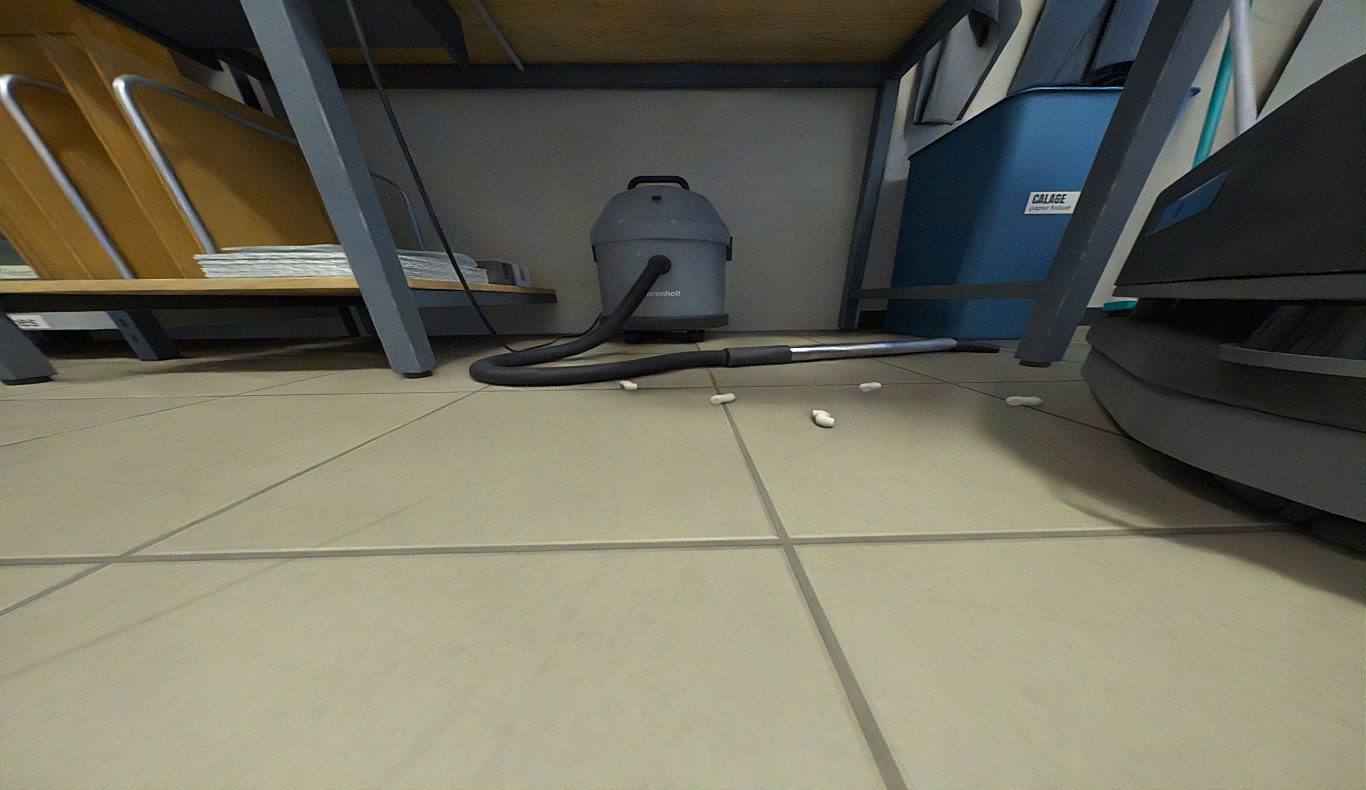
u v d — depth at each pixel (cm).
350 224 42.5
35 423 34.1
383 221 45.2
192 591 13.8
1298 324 12.4
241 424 33.0
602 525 17.5
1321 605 12.5
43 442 29.2
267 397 42.4
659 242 74.2
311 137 38.7
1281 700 9.7
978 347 67.0
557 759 8.6
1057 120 65.6
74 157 50.2
